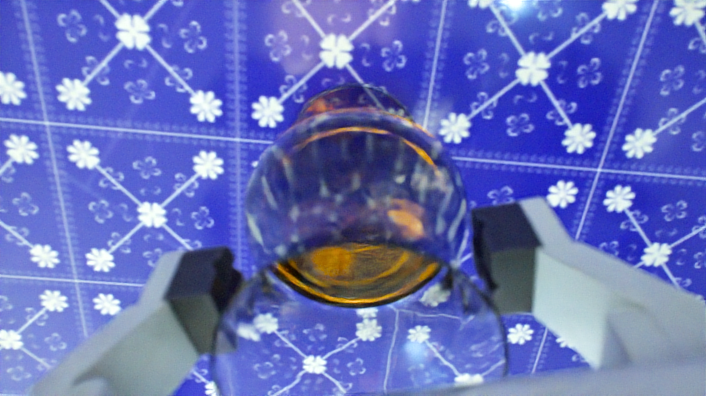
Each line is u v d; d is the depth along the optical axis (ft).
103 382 0.242
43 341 0.831
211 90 0.648
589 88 0.645
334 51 0.626
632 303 0.227
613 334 0.215
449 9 0.604
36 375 0.863
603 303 0.244
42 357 0.846
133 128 0.670
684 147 0.680
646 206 0.719
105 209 0.724
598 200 0.715
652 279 0.235
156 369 0.293
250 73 0.638
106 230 0.739
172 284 0.305
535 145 0.679
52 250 0.754
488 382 0.182
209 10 0.605
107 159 0.690
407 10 0.604
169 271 0.316
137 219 0.731
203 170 0.697
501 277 0.287
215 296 0.302
